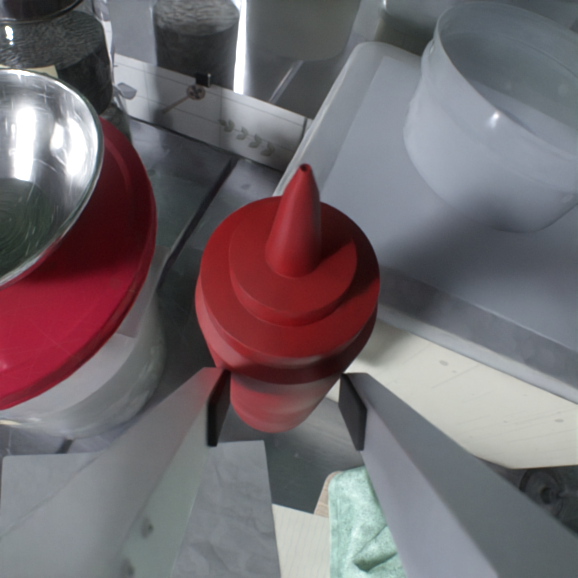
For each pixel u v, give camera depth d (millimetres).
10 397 219
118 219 277
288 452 477
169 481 60
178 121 664
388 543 410
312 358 108
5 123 260
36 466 429
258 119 602
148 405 479
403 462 68
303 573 419
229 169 673
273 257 101
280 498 454
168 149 646
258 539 430
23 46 374
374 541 413
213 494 445
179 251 603
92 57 382
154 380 470
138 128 658
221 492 447
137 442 67
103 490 50
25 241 254
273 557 423
